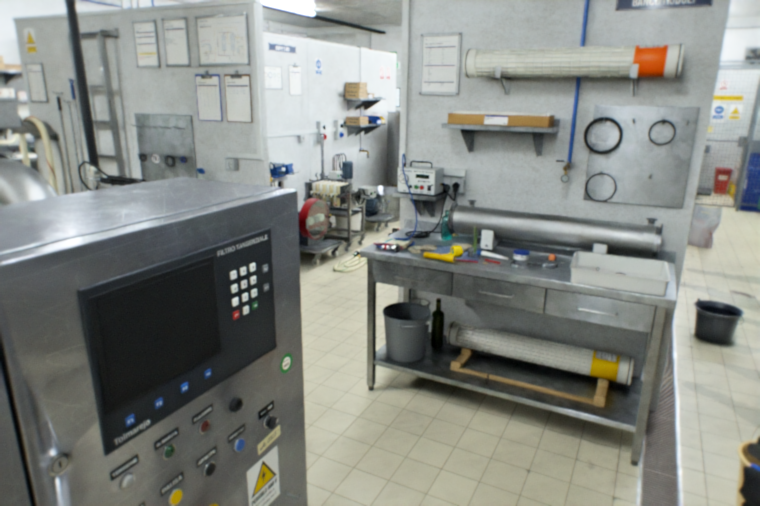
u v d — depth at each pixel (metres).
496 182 2.995
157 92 3.991
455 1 2.853
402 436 2.668
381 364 3.000
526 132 2.854
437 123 3.066
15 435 0.659
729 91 9.487
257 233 1.008
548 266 2.563
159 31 3.835
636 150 2.623
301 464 1.284
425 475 2.397
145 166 4.223
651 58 2.349
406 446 2.593
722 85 9.509
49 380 0.687
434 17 2.924
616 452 2.572
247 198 1.014
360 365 3.362
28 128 4.469
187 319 0.876
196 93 3.822
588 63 2.472
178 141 3.996
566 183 2.826
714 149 9.804
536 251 2.805
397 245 2.788
